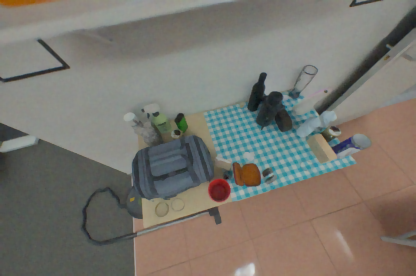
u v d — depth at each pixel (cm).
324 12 62.4
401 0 67.4
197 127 92.3
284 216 140.3
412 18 78.5
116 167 138.0
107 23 24.3
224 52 65.9
